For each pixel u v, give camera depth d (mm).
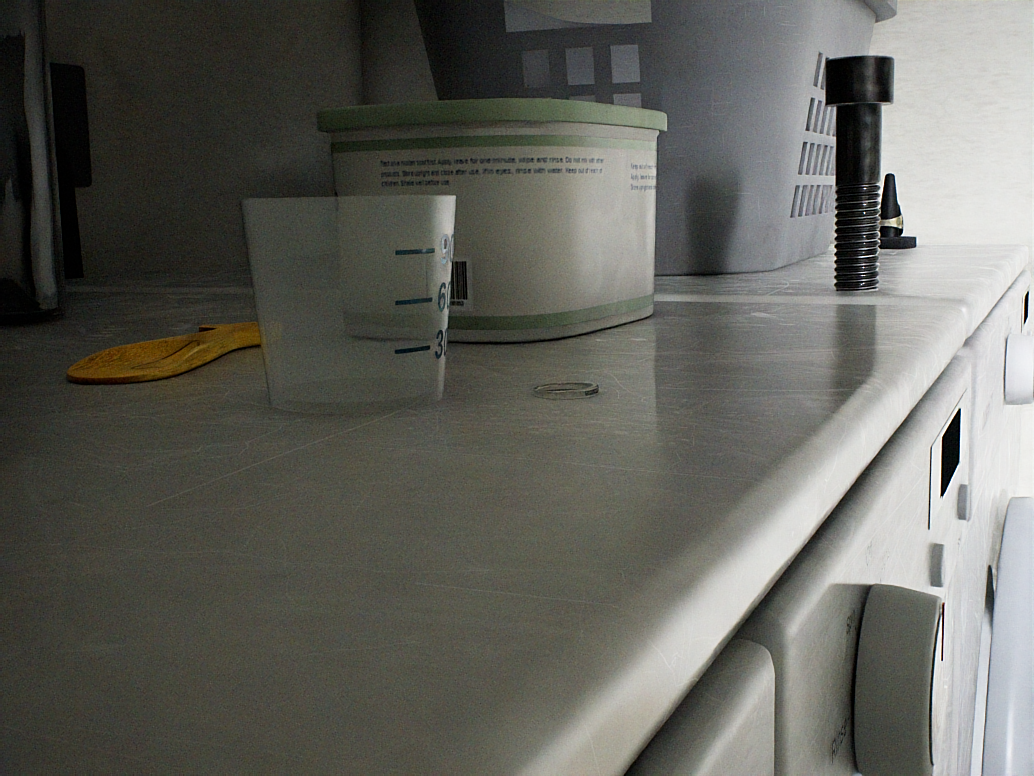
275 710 157
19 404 400
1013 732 859
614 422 348
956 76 1367
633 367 456
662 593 204
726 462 295
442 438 330
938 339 552
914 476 455
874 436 384
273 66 1472
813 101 988
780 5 882
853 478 354
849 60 736
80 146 1156
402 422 355
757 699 241
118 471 298
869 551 361
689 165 908
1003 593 922
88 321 671
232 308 733
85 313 719
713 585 222
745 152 911
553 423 349
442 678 167
